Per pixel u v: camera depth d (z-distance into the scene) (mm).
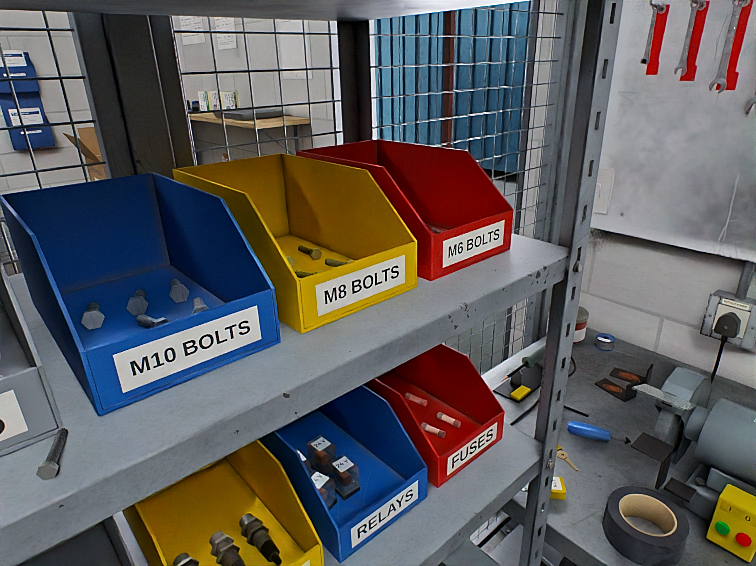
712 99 1044
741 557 763
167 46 633
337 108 2044
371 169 546
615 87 1180
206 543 585
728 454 788
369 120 816
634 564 767
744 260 1082
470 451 685
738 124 1022
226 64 2608
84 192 501
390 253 473
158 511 629
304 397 370
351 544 564
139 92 618
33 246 343
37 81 2809
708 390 898
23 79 558
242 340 391
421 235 516
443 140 4646
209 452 328
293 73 2178
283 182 646
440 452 711
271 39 2239
